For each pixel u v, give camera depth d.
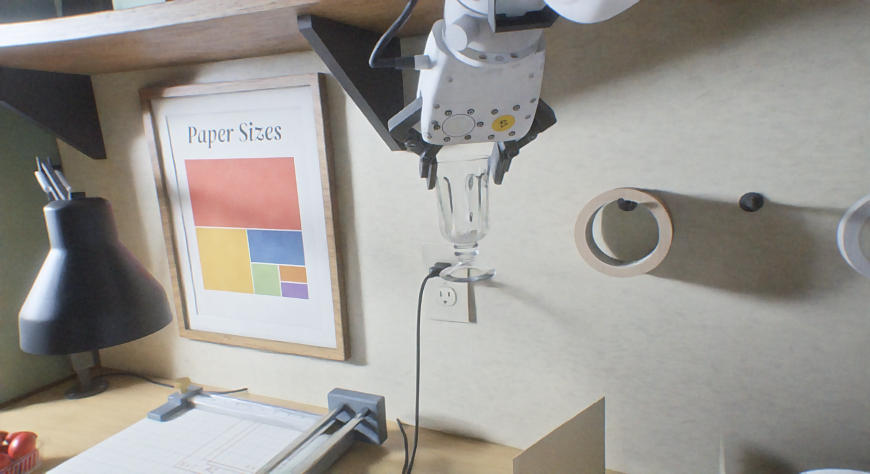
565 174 0.691
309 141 0.838
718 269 0.641
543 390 0.767
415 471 0.765
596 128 0.665
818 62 0.568
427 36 0.733
